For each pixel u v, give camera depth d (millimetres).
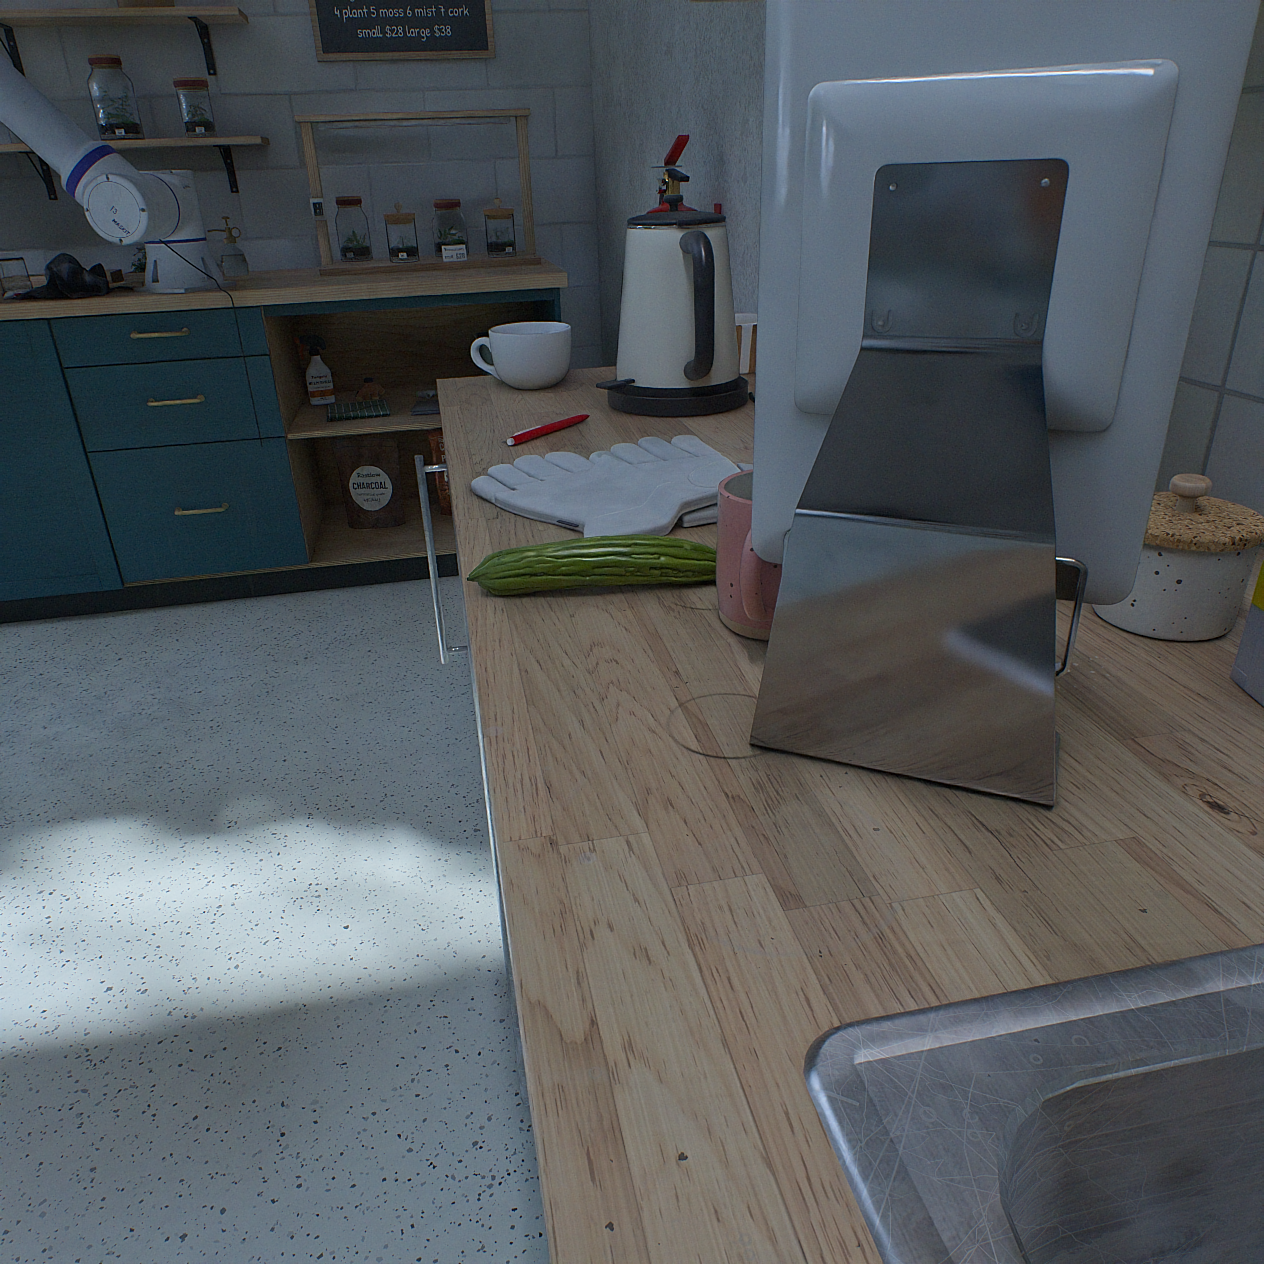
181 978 1588
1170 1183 343
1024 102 367
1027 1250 336
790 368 455
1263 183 683
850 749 473
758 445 482
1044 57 366
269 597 3020
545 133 3112
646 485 834
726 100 1816
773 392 464
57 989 1575
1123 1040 326
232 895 1768
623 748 504
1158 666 563
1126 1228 348
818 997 350
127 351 2585
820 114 399
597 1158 296
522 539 794
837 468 427
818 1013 343
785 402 463
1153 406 401
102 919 1722
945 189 388
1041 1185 326
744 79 1709
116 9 2616
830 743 476
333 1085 1391
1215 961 354
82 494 2715
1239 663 538
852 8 385
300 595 3026
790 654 465
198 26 2816
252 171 2998
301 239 3105
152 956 1635
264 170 3004
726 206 1889
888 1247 266
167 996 1554
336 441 3102
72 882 1816
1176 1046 323
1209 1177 346
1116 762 477
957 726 444
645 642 615
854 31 388
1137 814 439
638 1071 324
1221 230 723
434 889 1763
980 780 450
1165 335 389
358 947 1637
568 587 683
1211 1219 356
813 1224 276
